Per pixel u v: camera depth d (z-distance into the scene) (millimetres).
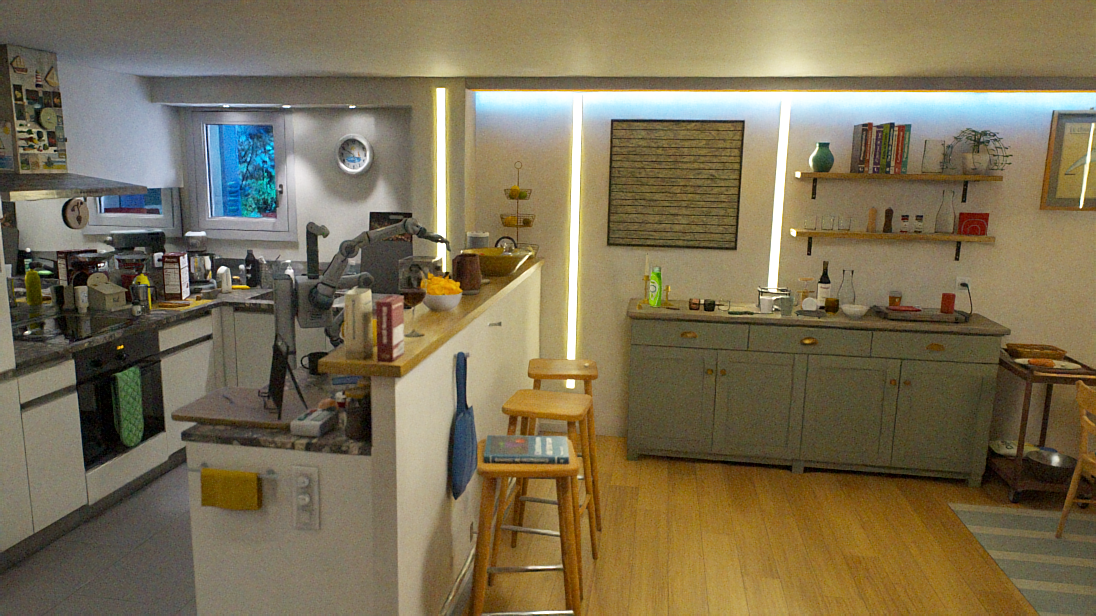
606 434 5101
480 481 3515
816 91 4391
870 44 3126
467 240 4685
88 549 3509
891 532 3807
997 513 4029
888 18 2583
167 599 3122
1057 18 2534
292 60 3944
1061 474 4079
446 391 2875
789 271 4734
